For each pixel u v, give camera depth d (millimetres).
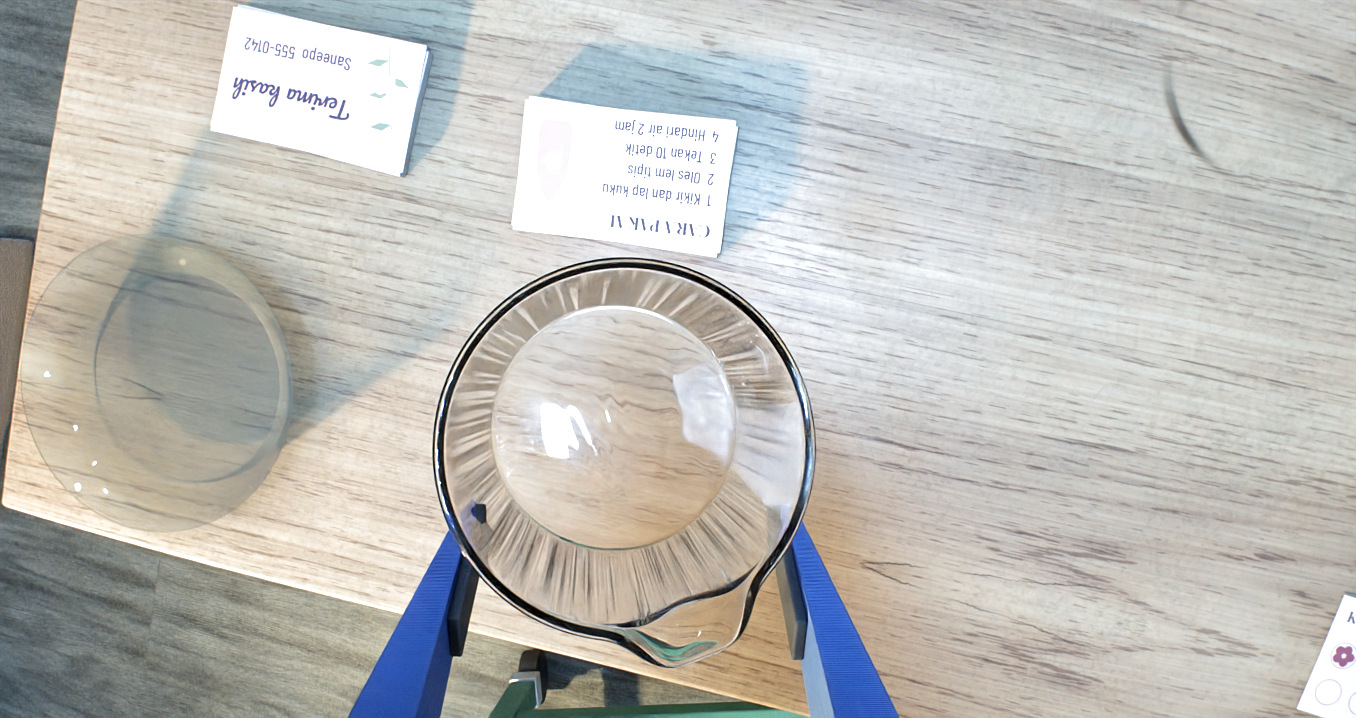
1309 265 411
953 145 423
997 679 437
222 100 449
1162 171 415
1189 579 425
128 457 474
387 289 455
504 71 442
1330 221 408
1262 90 408
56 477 479
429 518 460
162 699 1468
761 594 446
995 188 423
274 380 463
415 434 458
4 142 1433
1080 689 434
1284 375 415
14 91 1425
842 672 153
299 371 462
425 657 154
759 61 429
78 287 471
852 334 433
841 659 155
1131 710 432
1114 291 420
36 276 473
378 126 442
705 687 452
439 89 445
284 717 1448
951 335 429
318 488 465
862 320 432
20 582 1481
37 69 1419
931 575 437
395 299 454
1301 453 416
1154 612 428
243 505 470
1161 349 420
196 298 465
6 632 1490
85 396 475
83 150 466
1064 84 417
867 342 433
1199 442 421
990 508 432
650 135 427
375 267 454
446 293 452
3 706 1501
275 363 463
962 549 435
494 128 444
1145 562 427
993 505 432
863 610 441
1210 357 418
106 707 1480
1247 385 417
